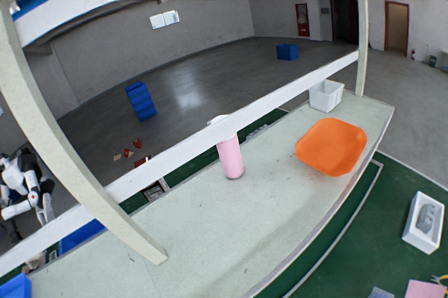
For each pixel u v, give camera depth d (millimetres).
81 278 383
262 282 343
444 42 2806
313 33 7709
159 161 355
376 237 576
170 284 373
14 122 5246
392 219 601
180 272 397
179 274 393
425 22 3134
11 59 115
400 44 5502
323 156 597
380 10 4526
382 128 625
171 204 583
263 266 375
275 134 759
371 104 782
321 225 415
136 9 6889
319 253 624
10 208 650
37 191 861
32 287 320
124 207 1047
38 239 236
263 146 716
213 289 351
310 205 472
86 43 6285
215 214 523
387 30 4866
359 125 680
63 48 5706
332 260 581
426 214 470
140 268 414
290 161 623
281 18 8943
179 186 641
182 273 394
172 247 459
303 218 448
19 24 119
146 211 576
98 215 273
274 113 1539
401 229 544
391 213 625
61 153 203
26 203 774
